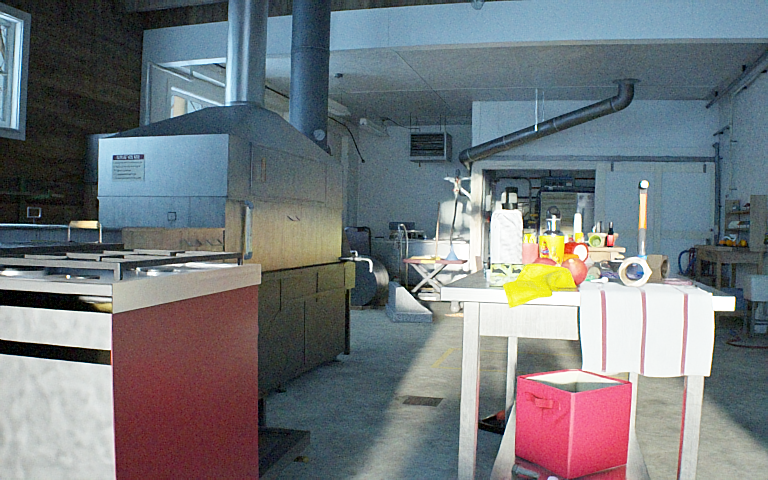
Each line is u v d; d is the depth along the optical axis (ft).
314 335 13.878
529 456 6.872
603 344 4.804
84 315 3.265
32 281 3.512
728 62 21.775
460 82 26.960
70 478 3.307
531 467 6.727
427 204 38.763
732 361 15.684
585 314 4.836
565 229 33.838
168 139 10.494
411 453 9.176
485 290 5.054
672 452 9.101
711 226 28.055
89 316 3.259
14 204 15.132
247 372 4.976
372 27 17.861
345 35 18.066
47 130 16.107
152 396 3.622
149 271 4.585
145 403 3.548
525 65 23.750
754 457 8.759
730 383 13.334
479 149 29.819
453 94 29.461
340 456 8.989
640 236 7.665
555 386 7.347
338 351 15.326
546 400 6.587
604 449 6.564
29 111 15.473
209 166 10.301
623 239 29.143
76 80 17.049
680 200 28.459
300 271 12.861
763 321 19.899
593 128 29.598
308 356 13.572
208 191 10.311
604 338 4.801
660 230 28.689
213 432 4.395
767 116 20.949
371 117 36.234
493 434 10.089
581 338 4.847
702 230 28.227
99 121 18.050
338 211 15.338
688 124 28.488
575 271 5.288
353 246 28.834
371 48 17.957
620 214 29.161
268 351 11.717
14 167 15.089
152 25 19.837
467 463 5.273
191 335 4.086
